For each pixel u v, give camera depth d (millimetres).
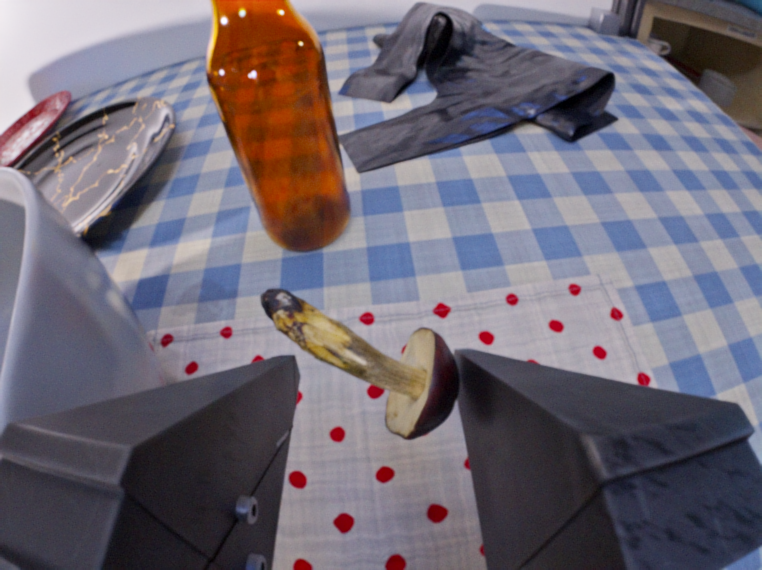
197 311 229
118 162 332
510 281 226
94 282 121
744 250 225
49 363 77
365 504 159
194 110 388
